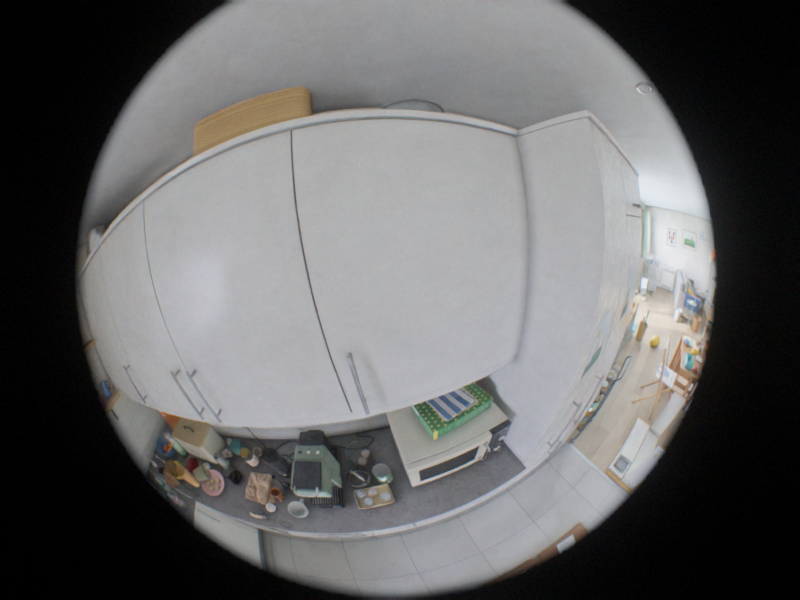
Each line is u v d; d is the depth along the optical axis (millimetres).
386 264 439
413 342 500
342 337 449
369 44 264
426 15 163
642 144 306
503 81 399
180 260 297
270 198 344
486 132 428
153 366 284
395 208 417
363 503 471
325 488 426
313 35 188
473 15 139
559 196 387
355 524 368
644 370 990
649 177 646
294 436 835
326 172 364
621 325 534
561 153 332
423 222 439
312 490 405
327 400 477
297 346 425
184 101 161
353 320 447
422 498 501
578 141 268
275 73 278
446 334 522
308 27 157
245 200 328
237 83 240
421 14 160
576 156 293
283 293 393
